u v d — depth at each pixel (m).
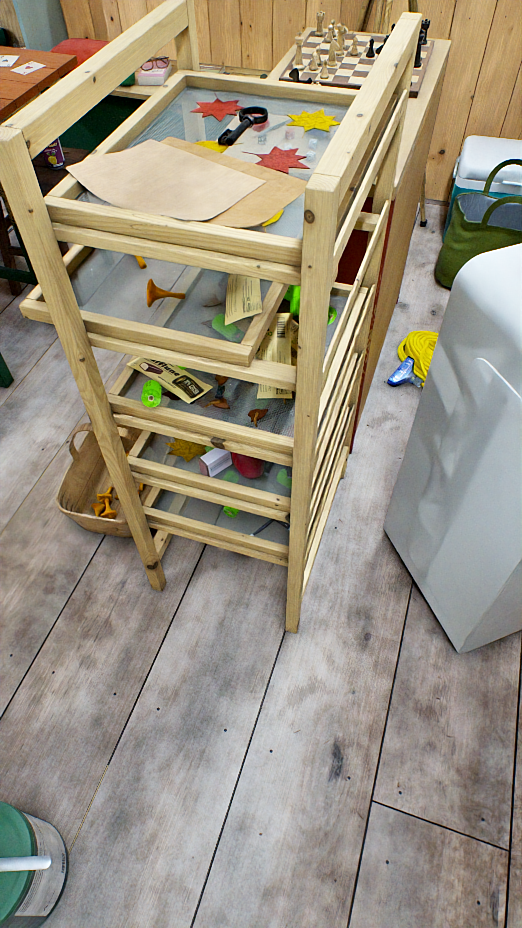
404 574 1.576
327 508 1.524
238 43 2.506
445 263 2.245
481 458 1.054
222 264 0.720
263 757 1.309
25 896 0.995
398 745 1.320
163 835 1.222
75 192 0.790
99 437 1.060
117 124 2.574
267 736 1.335
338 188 0.592
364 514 1.693
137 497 1.238
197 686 1.404
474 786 1.269
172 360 0.883
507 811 1.241
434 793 1.262
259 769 1.294
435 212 2.677
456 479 1.157
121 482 1.162
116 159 0.835
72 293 0.835
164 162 0.845
